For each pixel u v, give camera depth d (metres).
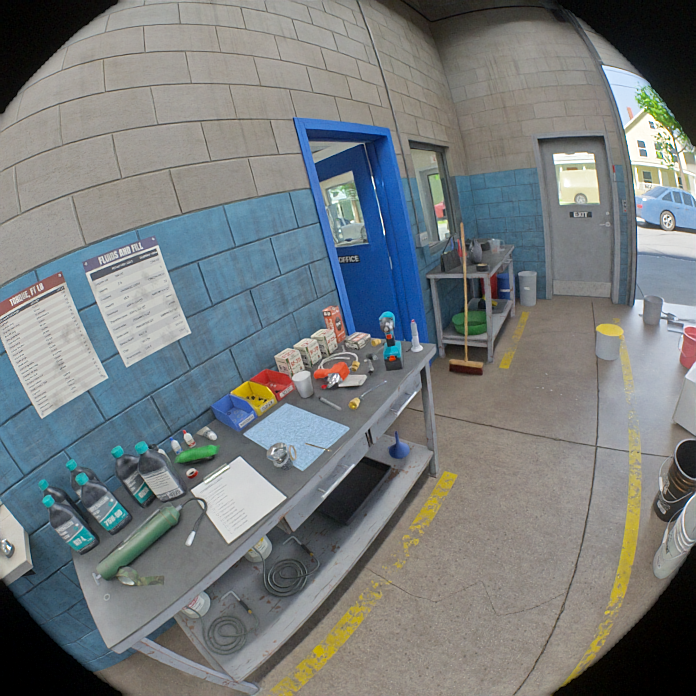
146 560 0.678
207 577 0.636
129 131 0.876
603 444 1.524
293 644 1.029
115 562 0.623
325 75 1.574
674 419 1.323
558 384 2.182
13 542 0.576
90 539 0.708
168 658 0.537
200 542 0.731
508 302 3.354
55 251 0.774
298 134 1.484
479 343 2.739
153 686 0.711
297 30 1.341
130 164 0.916
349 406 1.163
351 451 1.107
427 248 2.737
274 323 1.541
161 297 1.100
